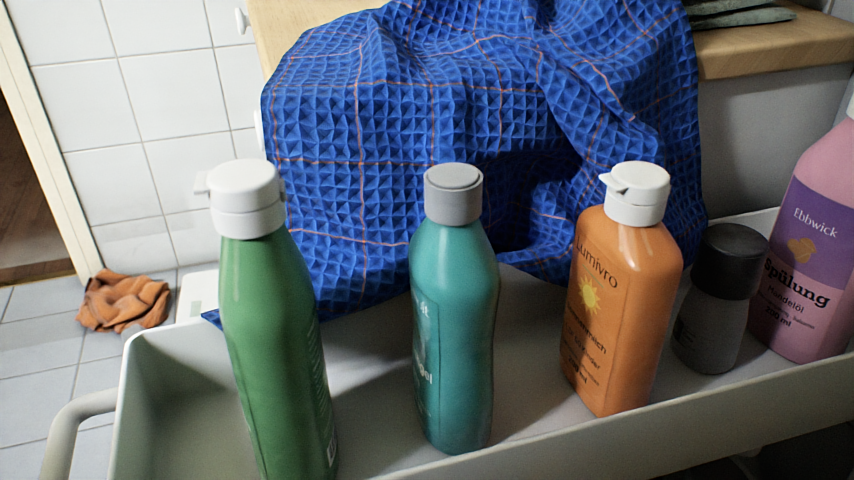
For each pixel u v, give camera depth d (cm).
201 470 39.2
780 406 38.0
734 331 42.8
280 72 40.7
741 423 37.7
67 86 138.8
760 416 37.9
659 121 43.8
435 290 32.8
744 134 49.7
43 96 138.5
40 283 165.8
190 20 138.7
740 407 36.7
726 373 45.0
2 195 203.5
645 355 38.0
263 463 35.0
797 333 44.3
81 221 154.8
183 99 147.3
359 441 40.8
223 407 43.2
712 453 38.7
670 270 34.7
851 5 48.5
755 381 35.8
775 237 44.2
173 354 41.4
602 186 44.5
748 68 45.1
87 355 143.9
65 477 34.1
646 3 41.6
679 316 45.4
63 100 140.1
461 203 31.5
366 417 42.3
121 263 165.1
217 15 139.7
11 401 133.2
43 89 137.8
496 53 41.9
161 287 154.0
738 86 47.0
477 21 46.3
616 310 36.6
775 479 65.9
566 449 34.0
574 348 42.3
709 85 46.2
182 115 149.2
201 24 139.7
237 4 139.6
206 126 152.2
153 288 153.3
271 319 29.2
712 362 44.2
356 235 39.5
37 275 168.2
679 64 42.9
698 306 43.1
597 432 33.9
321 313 38.9
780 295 44.5
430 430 39.3
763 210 50.3
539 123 41.3
